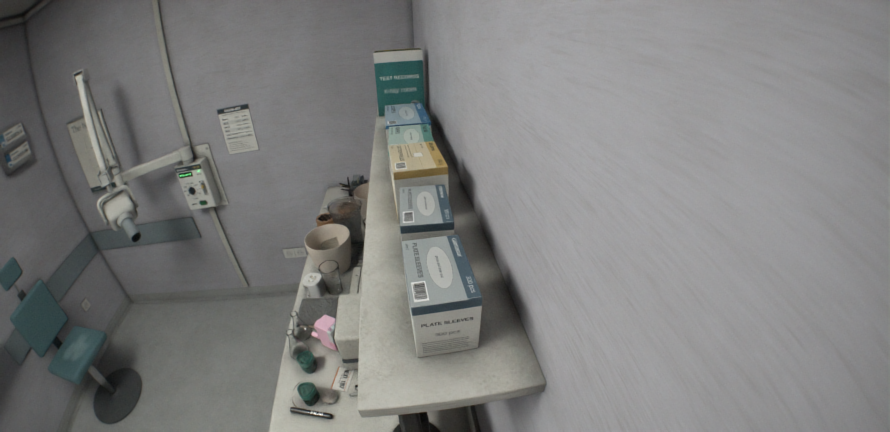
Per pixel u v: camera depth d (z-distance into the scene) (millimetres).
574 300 262
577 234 249
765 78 81
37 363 1140
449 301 321
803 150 72
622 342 195
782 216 84
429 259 374
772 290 90
